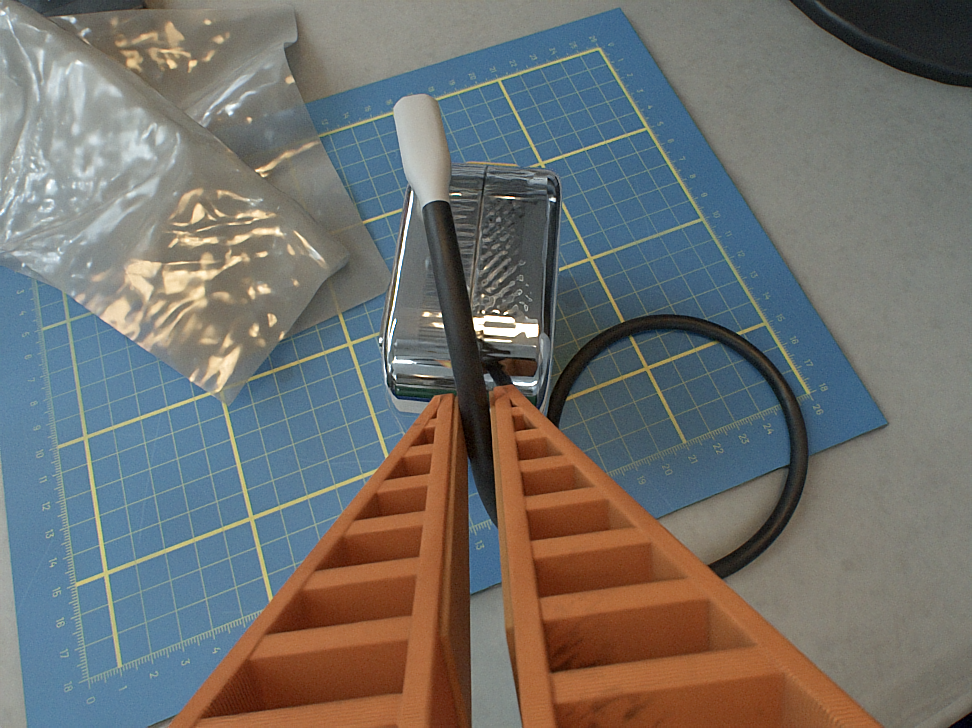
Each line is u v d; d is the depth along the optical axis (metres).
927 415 0.229
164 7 0.314
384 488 0.097
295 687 0.069
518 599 0.070
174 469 0.225
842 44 0.296
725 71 0.291
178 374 0.238
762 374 0.230
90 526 0.218
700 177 0.266
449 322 0.117
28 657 0.203
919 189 0.265
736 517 0.218
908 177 0.267
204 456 0.226
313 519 0.217
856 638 0.203
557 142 0.274
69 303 0.250
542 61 0.291
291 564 0.212
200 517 0.218
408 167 0.124
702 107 0.284
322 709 0.060
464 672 0.076
